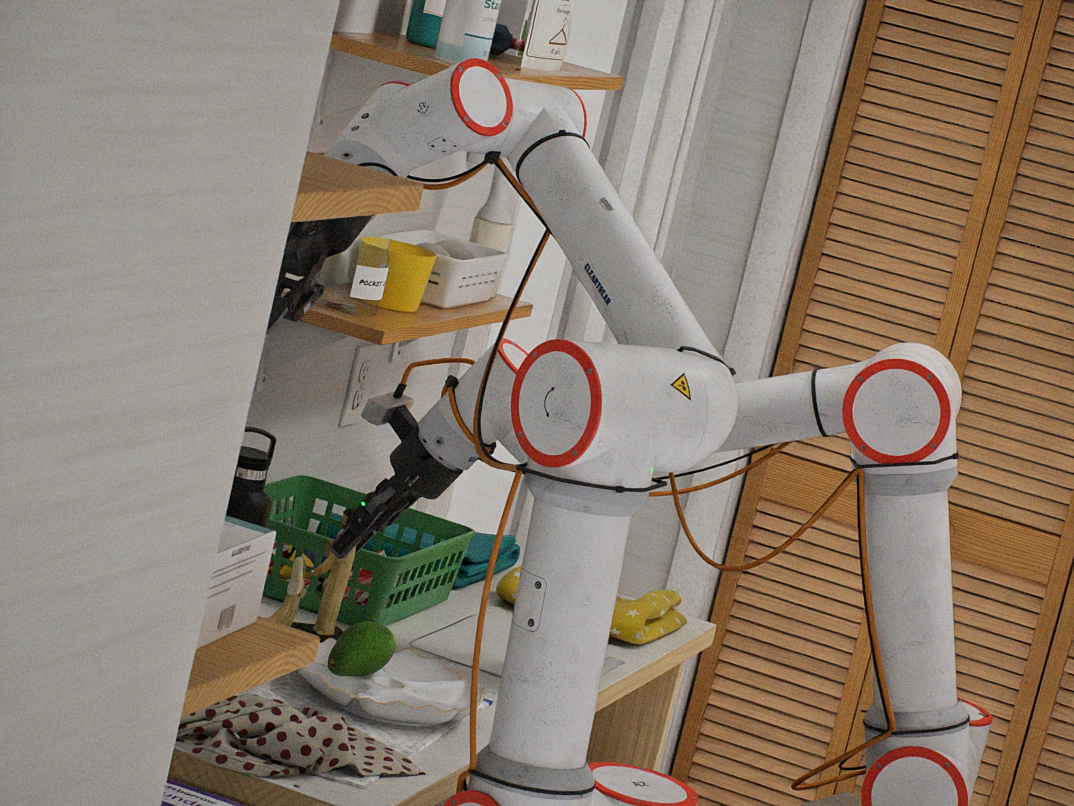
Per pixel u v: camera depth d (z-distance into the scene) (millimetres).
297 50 1721
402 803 3100
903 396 3277
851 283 5313
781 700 5427
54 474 1588
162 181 1609
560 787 2797
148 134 1579
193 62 1604
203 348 1716
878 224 5288
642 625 3891
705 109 5210
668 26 5159
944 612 3334
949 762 3318
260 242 1747
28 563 1589
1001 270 5557
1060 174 5173
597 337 5252
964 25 5629
